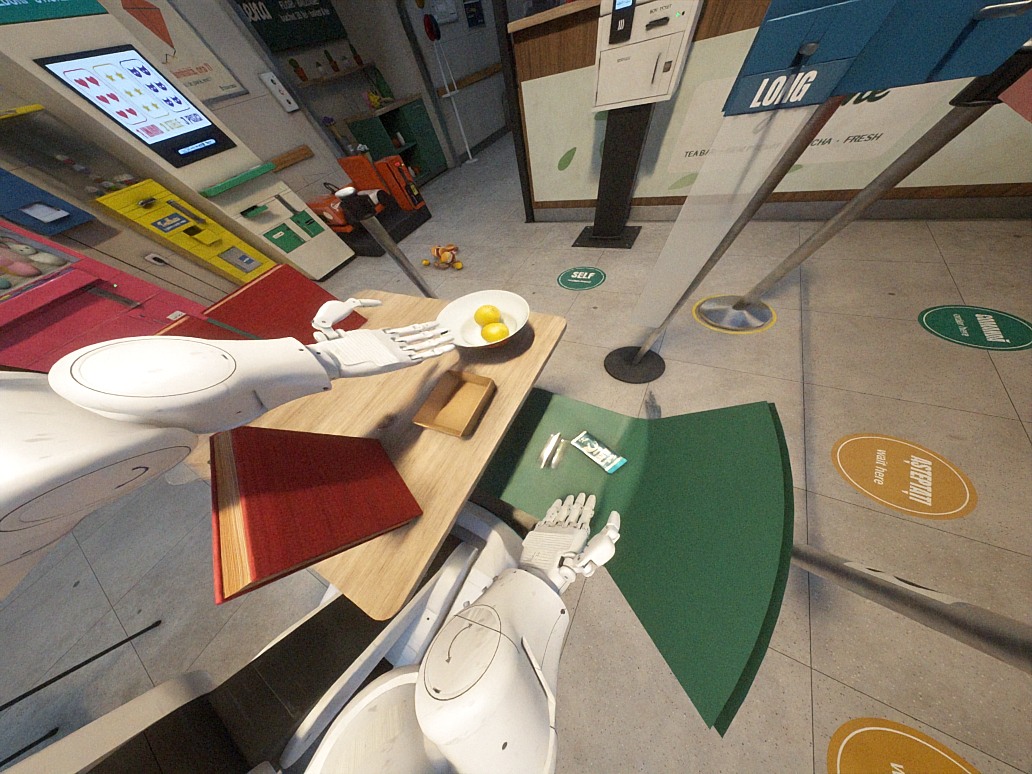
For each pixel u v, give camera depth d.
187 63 1.593
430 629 0.474
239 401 0.180
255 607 0.901
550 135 1.605
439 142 3.459
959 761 0.508
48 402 0.129
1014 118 1.022
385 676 0.168
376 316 0.632
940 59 0.255
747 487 0.273
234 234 1.931
